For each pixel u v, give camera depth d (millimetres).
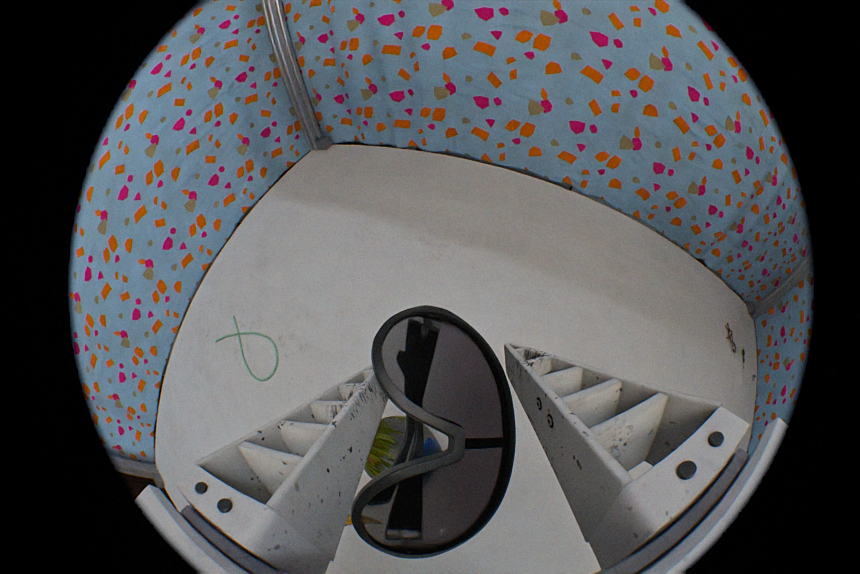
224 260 414
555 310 329
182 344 310
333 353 312
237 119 316
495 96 350
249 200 481
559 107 316
